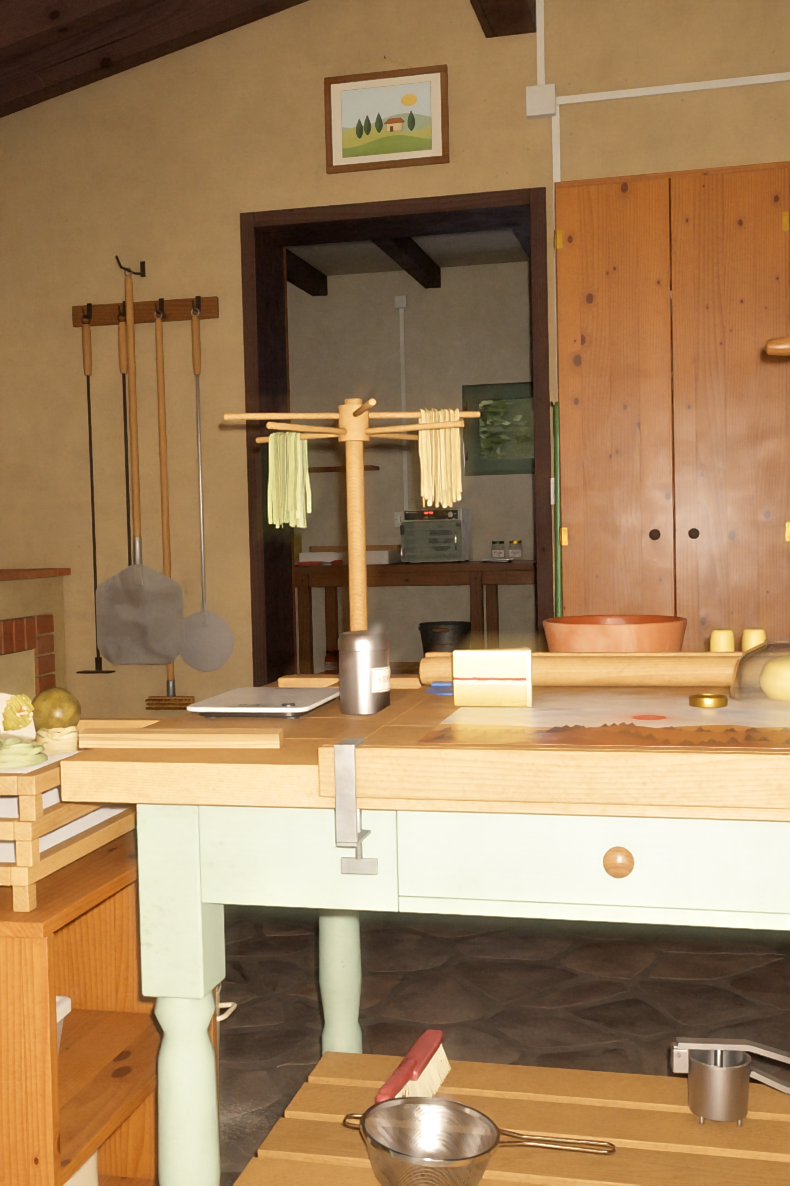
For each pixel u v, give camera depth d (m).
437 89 4.023
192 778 1.371
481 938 3.280
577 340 3.525
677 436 3.475
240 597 4.262
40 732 1.714
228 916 3.523
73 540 4.391
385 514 7.195
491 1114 1.863
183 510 4.294
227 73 4.192
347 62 4.099
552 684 1.775
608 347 3.507
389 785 1.303
